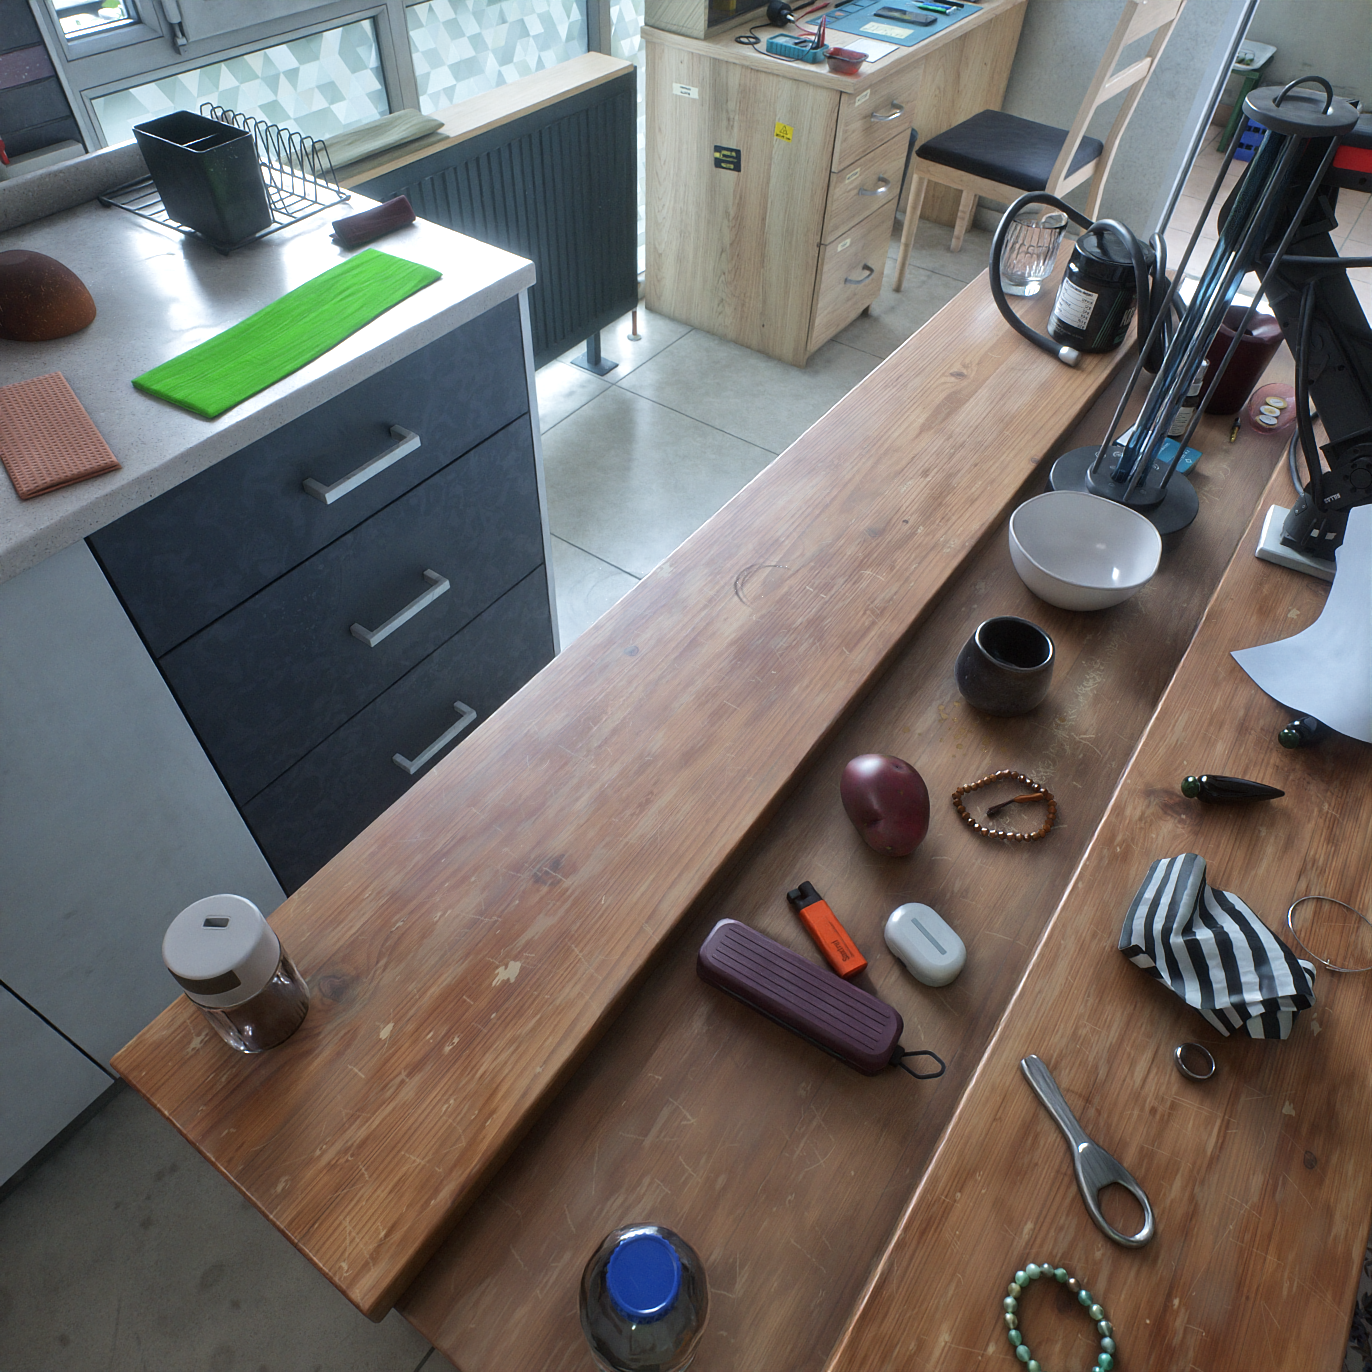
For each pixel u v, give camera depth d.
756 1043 0.688
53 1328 1.229
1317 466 0.907
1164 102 2.914
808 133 2.357
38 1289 1.256
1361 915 0.728
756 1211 0.617
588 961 0.687
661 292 2.921
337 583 1.255
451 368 1.248
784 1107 0.659
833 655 0.892
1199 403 1.238
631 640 0.897
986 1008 0.710
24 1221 1.307
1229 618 0.941
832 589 0.951
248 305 1.160
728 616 0.921
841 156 2.358
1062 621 0.982
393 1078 0.630
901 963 0.725
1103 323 1.230
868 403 1.170
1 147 1.390
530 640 1.722
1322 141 0.836
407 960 0.684
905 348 1.258
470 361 1.271
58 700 0.997
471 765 0.797
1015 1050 0.655
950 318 1.314
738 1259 0.599
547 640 1.772
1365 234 3.521
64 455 0.944
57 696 0.994
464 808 0.769
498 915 0.709
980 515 1.035
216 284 1.191
